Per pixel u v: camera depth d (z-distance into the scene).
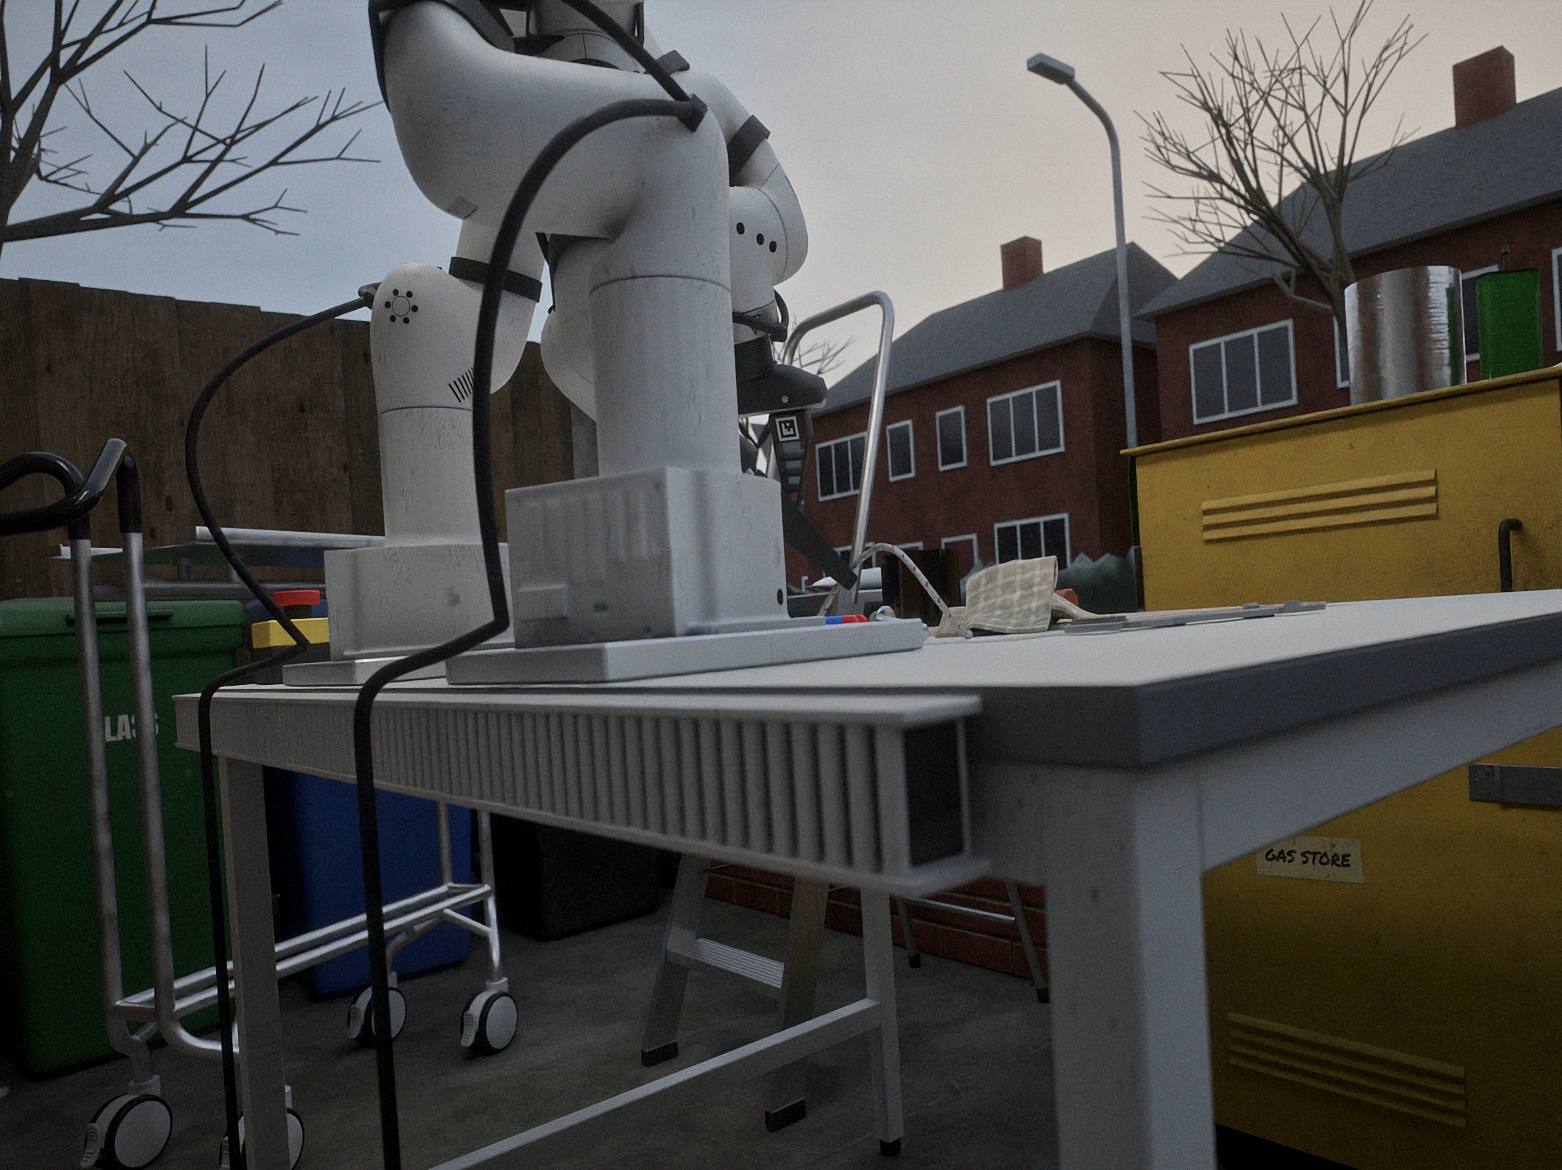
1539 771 1.201
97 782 1.688
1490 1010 1.257
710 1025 2.270
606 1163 1.701
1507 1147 1.252
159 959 1.657
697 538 0.551
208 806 0.780
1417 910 1.313
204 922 2.406
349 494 3.159
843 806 0.305
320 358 3.121
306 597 1.051
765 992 1.853
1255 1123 1.491
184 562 1.836
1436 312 1.318
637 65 0.774
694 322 0.591
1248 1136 1.638
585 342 0.684
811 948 1.852
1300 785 0.343
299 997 2.650
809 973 1.845
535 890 2.969
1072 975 0.297
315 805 2.554
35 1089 2.184
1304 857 1.417
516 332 0.981
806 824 0.314
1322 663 0.335
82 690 1.683
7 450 2.636
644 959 2.766
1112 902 0.286
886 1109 1.655
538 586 0.564
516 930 3.132
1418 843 1.308
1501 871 1.241
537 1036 2.274
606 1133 1.334
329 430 3.131
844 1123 1.782
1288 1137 1.456
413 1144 1.813
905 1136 1.722
